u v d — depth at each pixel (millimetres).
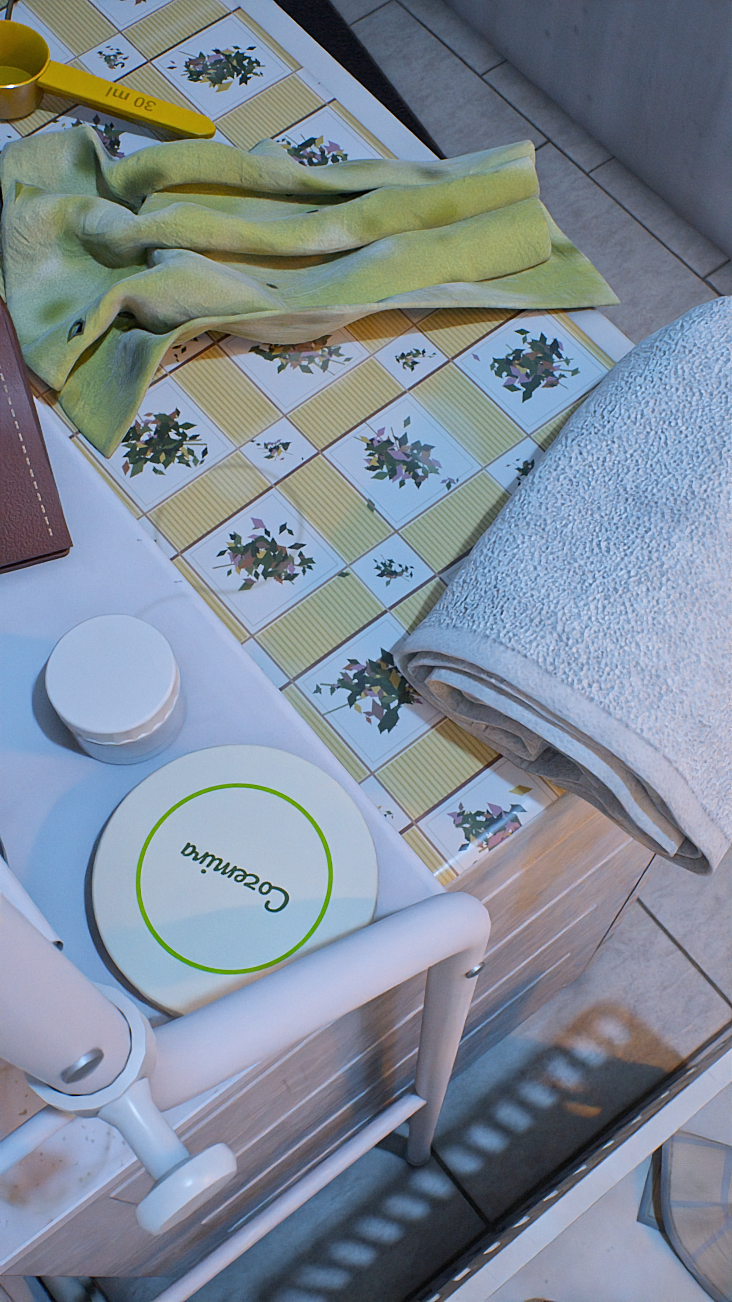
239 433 641
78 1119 482
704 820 530
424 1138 1091
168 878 494
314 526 622
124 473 634
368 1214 1312
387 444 637
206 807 504
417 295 637
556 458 570
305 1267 1296
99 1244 699
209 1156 274
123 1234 725
